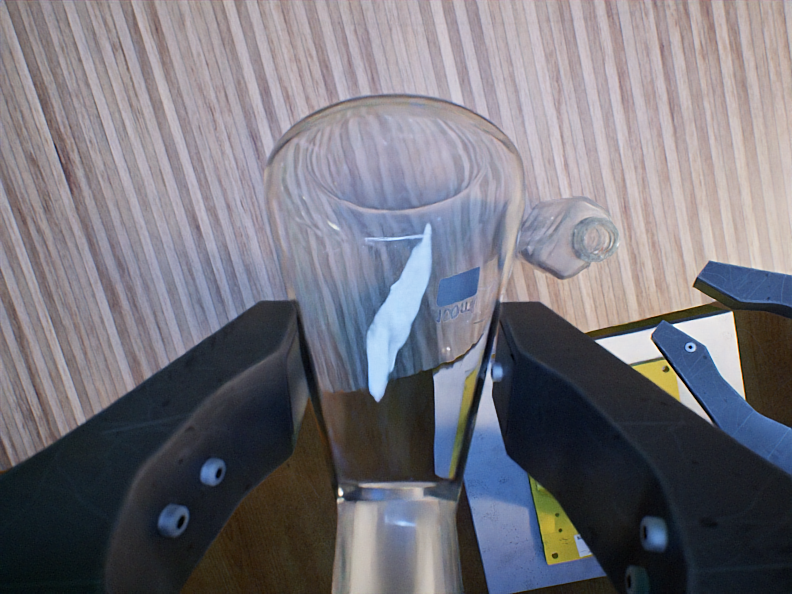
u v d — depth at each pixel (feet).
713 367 0.724
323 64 1.038
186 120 1.058
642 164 1.056
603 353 0.305
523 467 0.332
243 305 1.112
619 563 0.255
